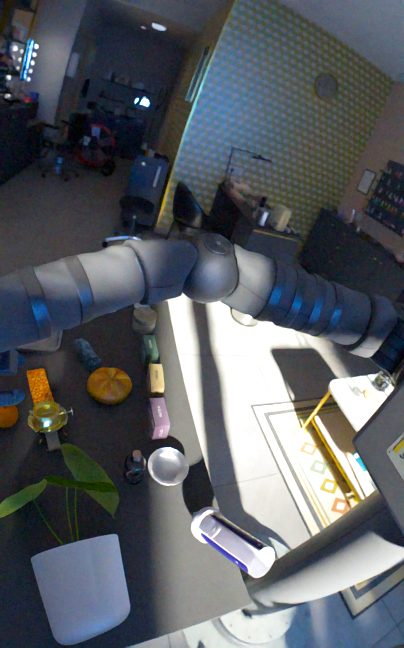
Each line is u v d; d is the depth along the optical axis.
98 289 0.282
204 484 0.521
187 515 0.449
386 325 0.461
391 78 3.463
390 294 2.800
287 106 3.177
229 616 0.631
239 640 0.583
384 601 0.860
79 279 0.266
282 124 3.266
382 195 3.381
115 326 0.815
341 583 0.442
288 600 0.535
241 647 0.595
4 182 2.749
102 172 4.283
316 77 3.117
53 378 0.571
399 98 3.414
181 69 4.956
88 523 0.360
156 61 5.336
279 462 1.427
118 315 0.860
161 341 0.849
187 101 3.086
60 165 3.531
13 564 0.253
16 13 2.281
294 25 2.717
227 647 0.585
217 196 3.369
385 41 2.675
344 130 3.606
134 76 5.313
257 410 1.712
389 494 0.379
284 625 0.644
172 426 0.617
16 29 2.206
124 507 0.413
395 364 0.480
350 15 2.438
